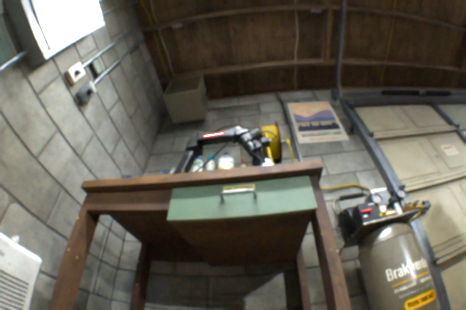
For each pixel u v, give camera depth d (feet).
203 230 2.199
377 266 2.031
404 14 4.934
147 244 3.587
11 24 1.501
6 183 1.628
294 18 5.933
